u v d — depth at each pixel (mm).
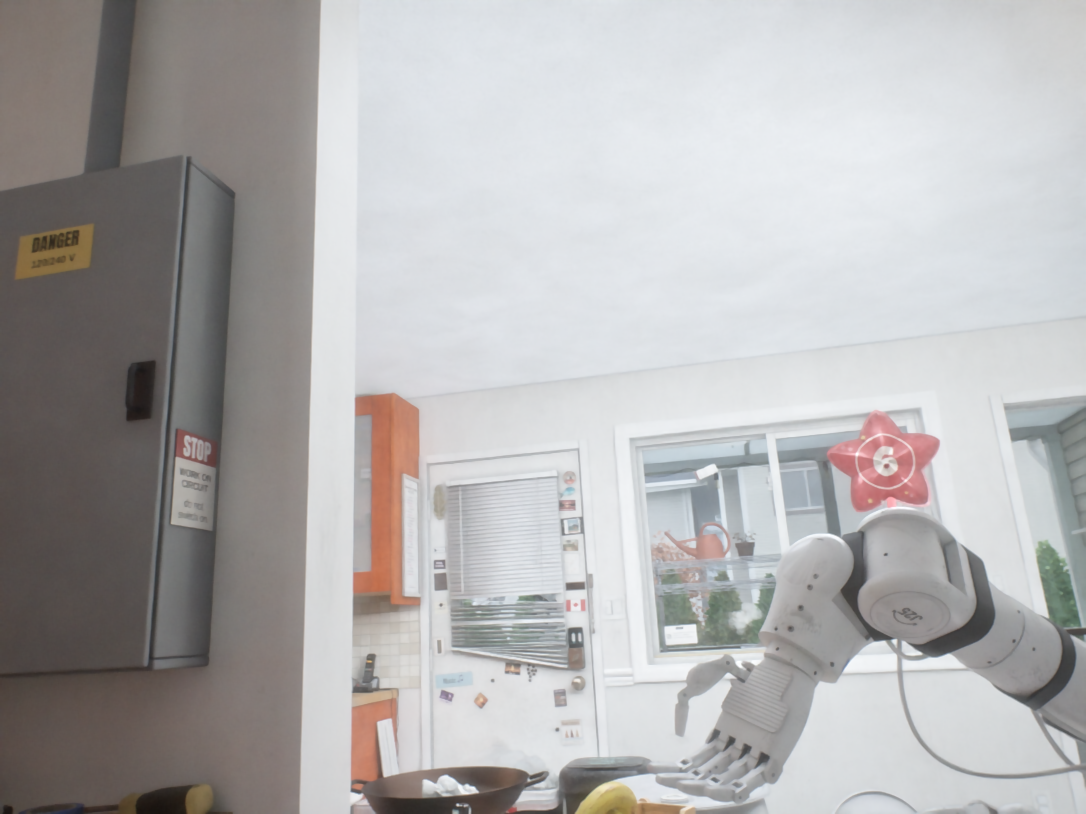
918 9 1758
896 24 1799
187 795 858
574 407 4182
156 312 951
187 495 928
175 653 882
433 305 3178
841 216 2653
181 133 1152
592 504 4032
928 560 711
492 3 1673
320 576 970
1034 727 3373
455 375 4046
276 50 1152
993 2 1750
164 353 934
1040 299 3479
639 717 3730
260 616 937
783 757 693
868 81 1987
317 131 1098
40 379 965
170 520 896
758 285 3165
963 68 1959
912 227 2758
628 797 1118
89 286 984
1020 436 5887
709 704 3677
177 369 939
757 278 3099
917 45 1870
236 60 1164
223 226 1064
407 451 4147
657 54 1851
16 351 984
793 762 3541
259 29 1169
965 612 698
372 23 1709
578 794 3311
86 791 931
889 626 724
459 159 2214
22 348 983
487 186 2356
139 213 995
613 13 1719
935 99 2072
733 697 751
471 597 4015
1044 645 739
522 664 3910
